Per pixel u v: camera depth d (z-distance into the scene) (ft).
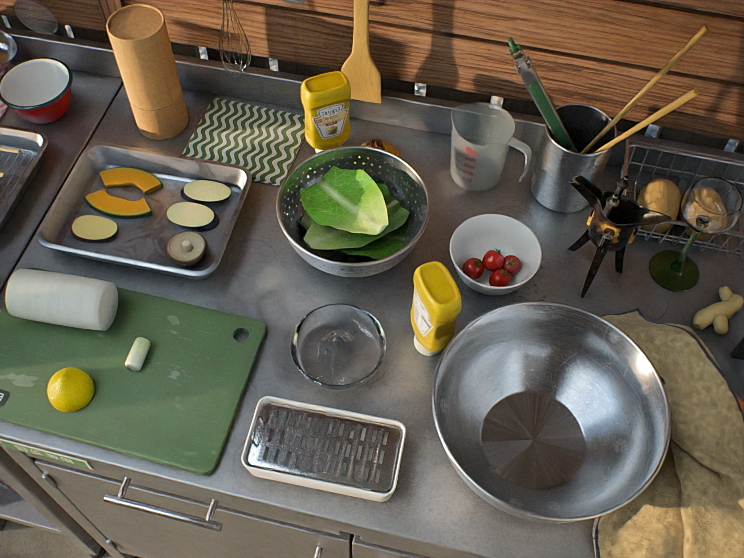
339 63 4.038
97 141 4.120
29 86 4.247
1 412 3.221
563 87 3.821
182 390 3.286
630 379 3.117
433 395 2.908
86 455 3.164
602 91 3.783
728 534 2.835
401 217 3.650
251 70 4.141
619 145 3.925
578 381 3.269
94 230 3.738
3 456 4.038
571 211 3.862
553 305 3.144
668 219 3.177
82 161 3.871
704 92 3.641
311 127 3.829
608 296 3.606
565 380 3.289
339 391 3.332
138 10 3.717
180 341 3.415
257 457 3.048
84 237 3.714
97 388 3.287
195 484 3.104
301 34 3.939
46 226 3.649
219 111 4.226
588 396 3.244
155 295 3.591
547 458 3.159
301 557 4.072
